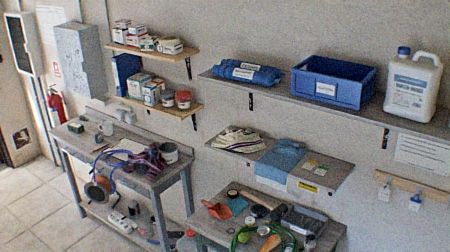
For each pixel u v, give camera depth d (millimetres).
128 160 2502
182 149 2595
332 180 1753
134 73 2509
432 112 1368
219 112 2273
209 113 2326
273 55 1888
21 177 3937
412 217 1770
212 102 2273
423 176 1654
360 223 1980
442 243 1718
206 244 2105
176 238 2885
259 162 1900
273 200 2262
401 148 1667
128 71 2460
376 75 1609
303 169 1841
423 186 1653
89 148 2701
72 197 3630
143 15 2323
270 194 2299
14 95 3899
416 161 1645
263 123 2106
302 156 1932
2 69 3712
